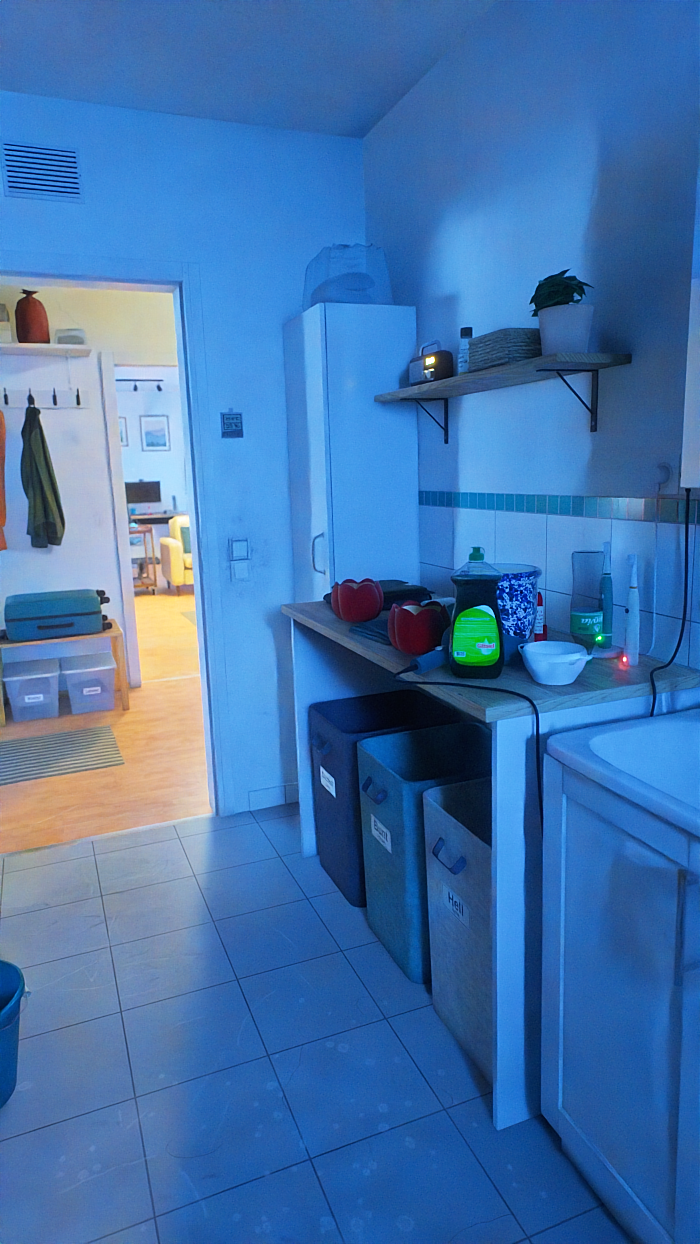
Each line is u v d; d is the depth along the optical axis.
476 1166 1.548
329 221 2.900
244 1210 1.475
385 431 2.655
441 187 2.417
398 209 2.689
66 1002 2.061
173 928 2.370
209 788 3.194
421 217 2.548
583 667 1.574
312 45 2.255
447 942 1.850
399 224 2.693
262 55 2.300
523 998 1.595
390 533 2.723
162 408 11.754
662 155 1.613
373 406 2.625
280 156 2.800
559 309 1.722
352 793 2.358
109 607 4.897
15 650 4.738
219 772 3.075
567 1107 1.467
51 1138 1.648
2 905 2.535
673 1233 1.233
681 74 1.553
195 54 2.284
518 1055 1.614
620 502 1.807
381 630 2.029
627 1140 1.313
